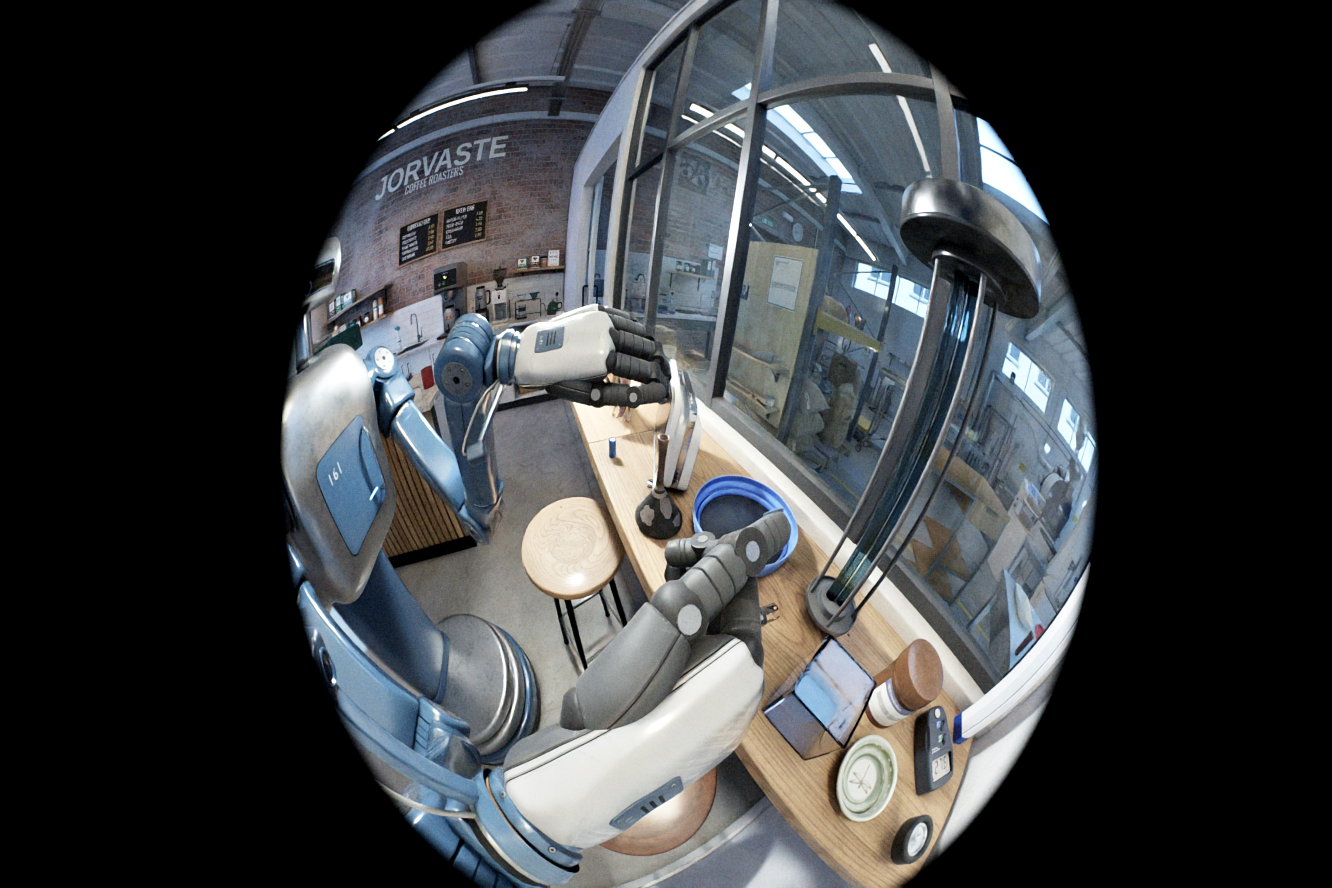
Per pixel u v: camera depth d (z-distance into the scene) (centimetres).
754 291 196.0
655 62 49.2
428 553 106.5
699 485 50.0
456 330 21.3
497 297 209.2
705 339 449.5
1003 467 270.5
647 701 8.2
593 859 33.4
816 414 242.4
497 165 143.9
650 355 33.3
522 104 108.1
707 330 373.3
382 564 34.8
